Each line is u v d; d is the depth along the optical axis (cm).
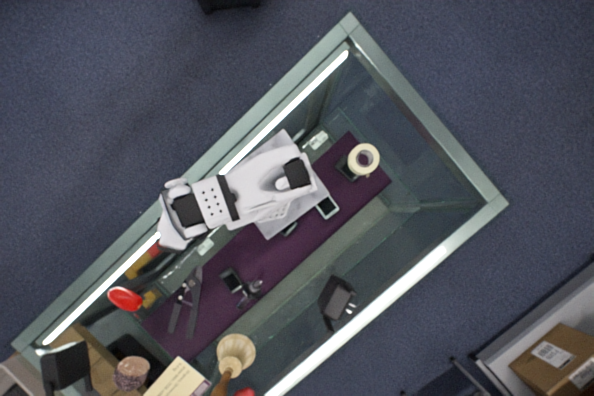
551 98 137.4
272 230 46.5
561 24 133.6
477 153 140.9
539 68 136.0
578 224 144.1
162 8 135.5
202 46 137.2
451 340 152.0
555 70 136.0
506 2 132.9
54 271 151.0
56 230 148.5
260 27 135.8
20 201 147.1
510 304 149.3
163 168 144.0
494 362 138.4
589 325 135.6
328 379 155.6
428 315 150.6
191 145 142.5
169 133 142.0
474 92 137.7
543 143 139.9
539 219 144.1
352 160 45.0
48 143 143.5
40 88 140.5
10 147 144.0
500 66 136.1
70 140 143.2
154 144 142.8
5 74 140.0
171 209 28.1
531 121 138.8
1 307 153.8
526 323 144.1
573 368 116.9
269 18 135.3
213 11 135.3
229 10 135.2
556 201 142.9
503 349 139.5
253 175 27.1
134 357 50.6
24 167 145.0
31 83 140.3
